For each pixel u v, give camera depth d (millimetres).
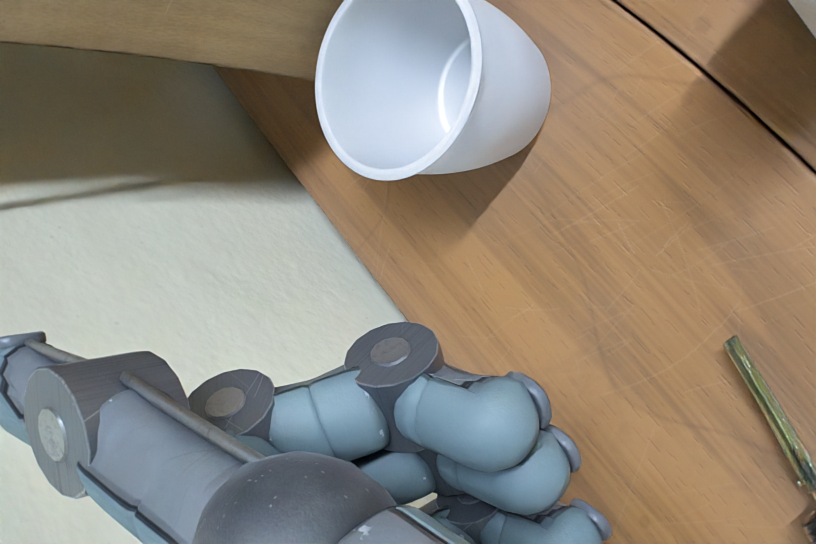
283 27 267
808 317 217
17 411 108
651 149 253
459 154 249
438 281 317
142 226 300
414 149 293
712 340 240
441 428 120
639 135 256
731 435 235
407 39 291
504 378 123
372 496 83
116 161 324
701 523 241
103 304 255
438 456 140
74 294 250
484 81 233
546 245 283
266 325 297
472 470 134
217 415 126
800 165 217
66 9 204
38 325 230
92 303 252
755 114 247
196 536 81
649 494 256
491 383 121
